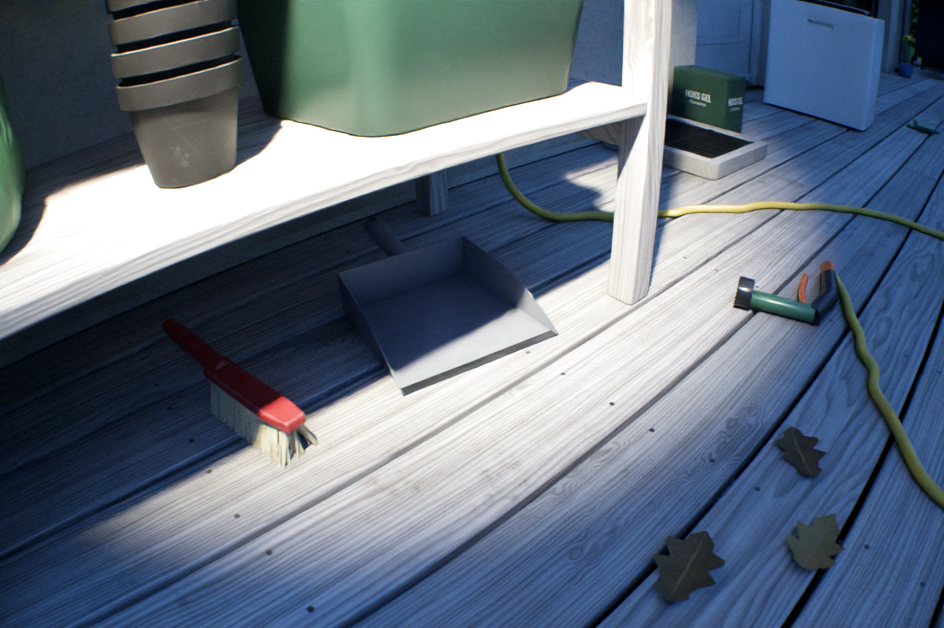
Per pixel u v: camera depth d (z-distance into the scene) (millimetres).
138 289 922
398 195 1222
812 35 1857
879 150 1698
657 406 697
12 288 357
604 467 620
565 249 1043
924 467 566
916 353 752
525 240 1076
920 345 768
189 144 476
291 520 569
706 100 1612
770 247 1047
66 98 718
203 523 560
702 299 896
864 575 464
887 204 1266
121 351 819
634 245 836
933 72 4811
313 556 532
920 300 879
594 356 784
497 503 586
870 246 1059
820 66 1890
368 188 506
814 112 1991
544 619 473
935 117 2421
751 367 750
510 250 1044
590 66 1452
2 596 449
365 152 547
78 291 367
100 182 544
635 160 779
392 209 1214
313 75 588
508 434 669
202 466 628
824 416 659
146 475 613
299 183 484
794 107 2045
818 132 1821
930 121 2298
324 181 485
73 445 647
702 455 625
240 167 536
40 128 708
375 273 890
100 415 697
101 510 575
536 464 629
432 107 596
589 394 721
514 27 618
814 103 1975
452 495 597
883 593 442
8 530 523
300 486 608
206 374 679
